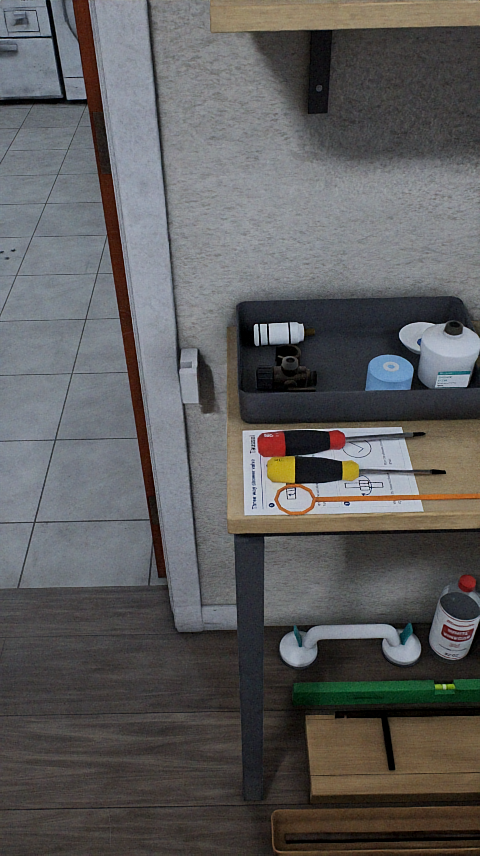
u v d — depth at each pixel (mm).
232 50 862
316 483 865
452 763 1372
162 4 829
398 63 873
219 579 1528
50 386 2294
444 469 879
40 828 1339
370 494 850
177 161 948
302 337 1048
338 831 1321
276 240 1022
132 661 1584
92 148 3717
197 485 1343
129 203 972
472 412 931
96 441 2103
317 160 949
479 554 1483
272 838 1277
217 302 1087
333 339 1075
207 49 861
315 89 883
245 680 1083
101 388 2282
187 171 956
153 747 1445
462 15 622
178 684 1542
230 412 964
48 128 3936
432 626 1551
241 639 1011
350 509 834
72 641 1623
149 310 1081
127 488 1964
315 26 627
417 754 1386
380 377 927
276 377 969
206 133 925
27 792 1386
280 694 1521
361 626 1540
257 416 931
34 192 3346
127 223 990
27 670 1574
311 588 1552
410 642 1566
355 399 913
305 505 840
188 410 1225
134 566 1772
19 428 2151
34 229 3077
